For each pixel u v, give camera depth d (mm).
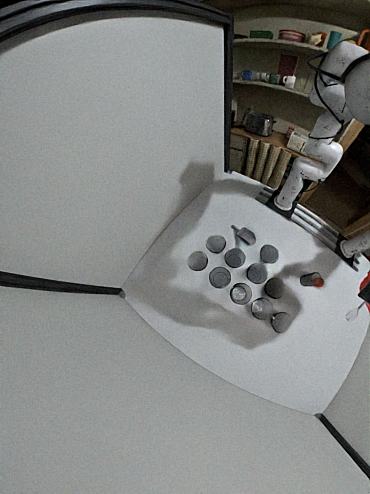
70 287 273
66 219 203
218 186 735
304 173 400
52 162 103
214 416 233
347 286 549
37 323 117
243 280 576
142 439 93
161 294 563
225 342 503
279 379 441
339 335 479
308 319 516
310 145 294
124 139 212
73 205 204
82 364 150
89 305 319
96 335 250
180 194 587
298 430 235
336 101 115
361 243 445
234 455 120
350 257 560
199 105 283
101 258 382
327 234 619
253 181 752
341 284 555
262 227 648
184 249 622
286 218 665
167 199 534
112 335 302
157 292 566
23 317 92
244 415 275
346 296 535
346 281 558
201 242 630
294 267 588
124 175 291
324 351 463
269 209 681
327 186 1802
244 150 964
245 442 165
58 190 149
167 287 572
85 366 152
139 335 406
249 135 796
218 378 443
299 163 378
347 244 541
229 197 707
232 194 714
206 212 679
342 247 576
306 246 617
